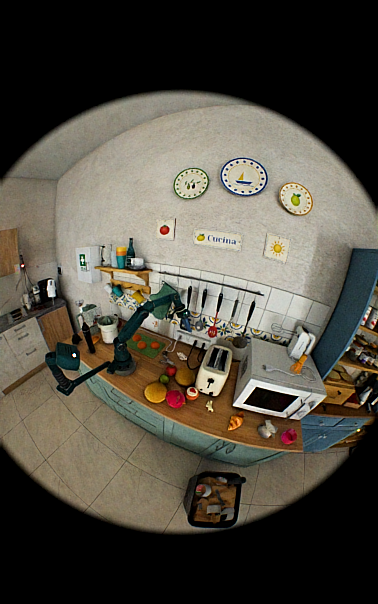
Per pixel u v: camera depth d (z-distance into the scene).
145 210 0.849
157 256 0.960
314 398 0.411
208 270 0.853
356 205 0.250
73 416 1.005
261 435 0.462
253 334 0.868
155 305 0.758
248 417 0.575
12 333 0.939
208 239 0.767
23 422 0.652
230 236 0.708
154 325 1.211
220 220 0.699
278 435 0.447
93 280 1.204
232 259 0.765
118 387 0.695
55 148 0.447
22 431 0.562
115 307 1.355
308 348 0.596
